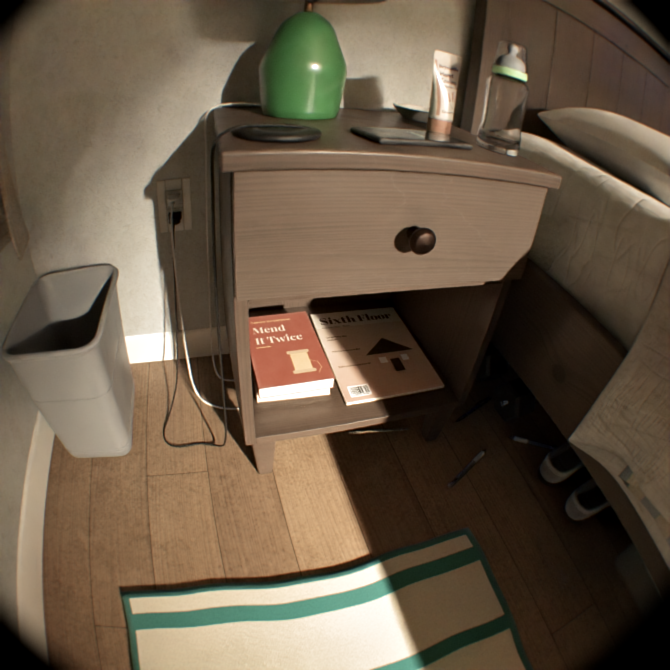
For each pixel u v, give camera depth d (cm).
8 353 52.2
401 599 54.9
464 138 57.5
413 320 92.1
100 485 66.6
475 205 48.0
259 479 74.0
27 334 61.1
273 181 39.8
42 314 69.4
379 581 57.6
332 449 81.6
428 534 66.2
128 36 52.7
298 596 54.6
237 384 64.6
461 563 60.2
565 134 67.4
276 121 52.0
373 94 73.9
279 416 70.0
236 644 46.0
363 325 92.5
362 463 79.2
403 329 92.5
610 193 50.1
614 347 49.7
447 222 48.5
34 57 46.9
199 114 67.4
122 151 66.6
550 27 64.2
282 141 39.0
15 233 34.9
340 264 48.0
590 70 73.0
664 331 39.2
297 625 50.2
